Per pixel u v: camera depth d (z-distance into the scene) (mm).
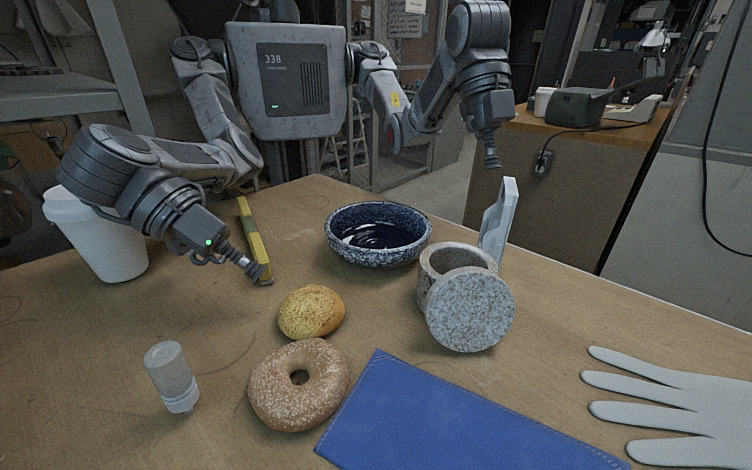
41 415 272
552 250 1518
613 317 383
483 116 411
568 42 4450
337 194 691
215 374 309
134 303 391
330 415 276
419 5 2474
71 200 348
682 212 1155
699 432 265
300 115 843
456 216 2580
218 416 274
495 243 403
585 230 1390
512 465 242
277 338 348
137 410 277
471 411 277
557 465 242
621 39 8949
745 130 1016
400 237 515
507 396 293
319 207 633
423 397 288
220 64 726
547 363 325
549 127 1340
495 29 396
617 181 1249
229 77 761
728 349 344
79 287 416
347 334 354
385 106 753
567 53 4502
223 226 309
